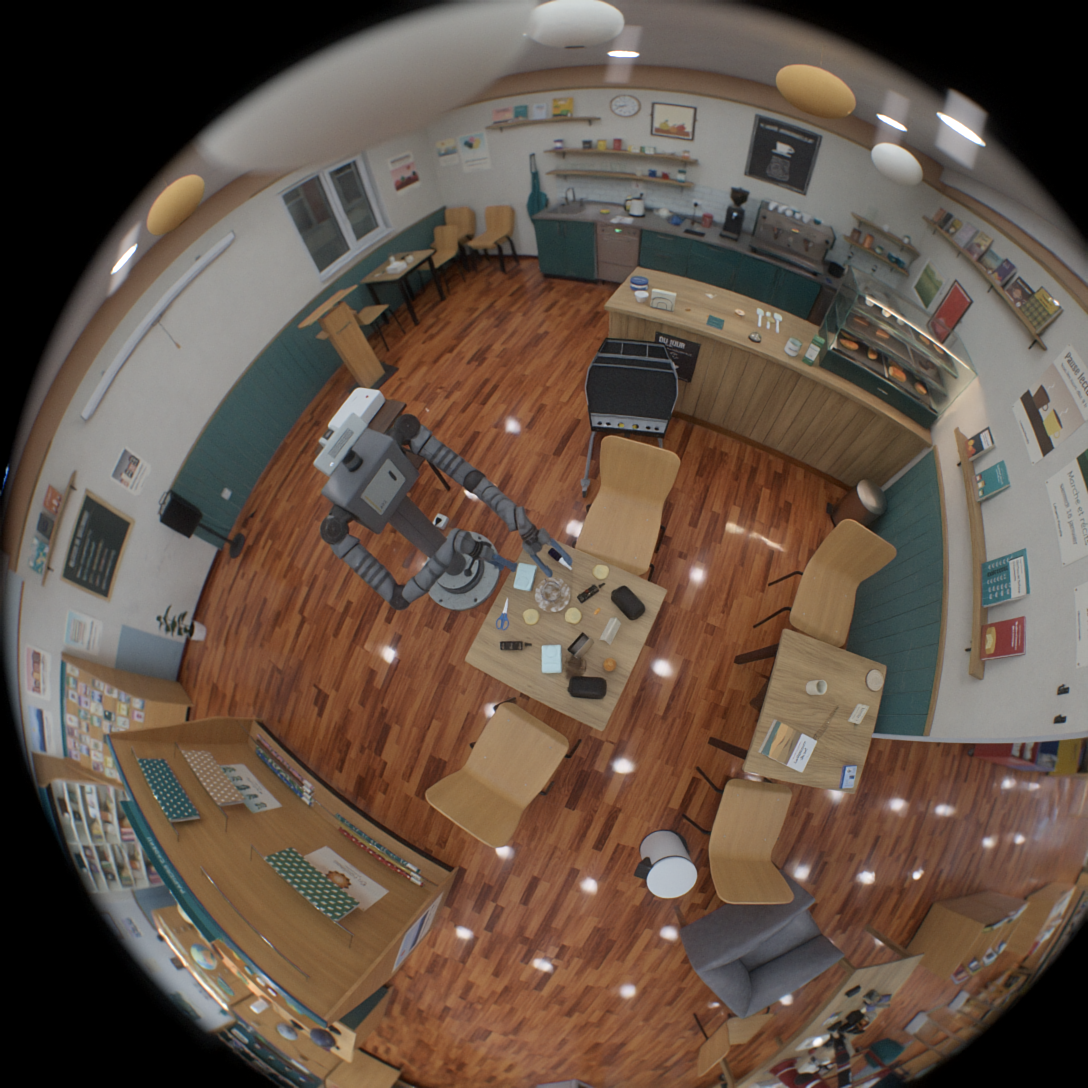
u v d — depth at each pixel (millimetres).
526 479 2590
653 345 2053
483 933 1654
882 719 1517
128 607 1388
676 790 1977
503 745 1660
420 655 2234
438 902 1543
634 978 1525
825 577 1881
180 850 558
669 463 1729
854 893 1619
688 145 1684
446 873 1703
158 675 1798
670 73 830
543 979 1525
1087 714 300
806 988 1321
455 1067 969
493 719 1698
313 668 2198
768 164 1579
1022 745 1362
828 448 2268
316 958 643
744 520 2477
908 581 1696
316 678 2176
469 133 1780
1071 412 433
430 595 2302
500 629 1536
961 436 1275
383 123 83
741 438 2642
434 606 2328
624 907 1737
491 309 3281
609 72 923
